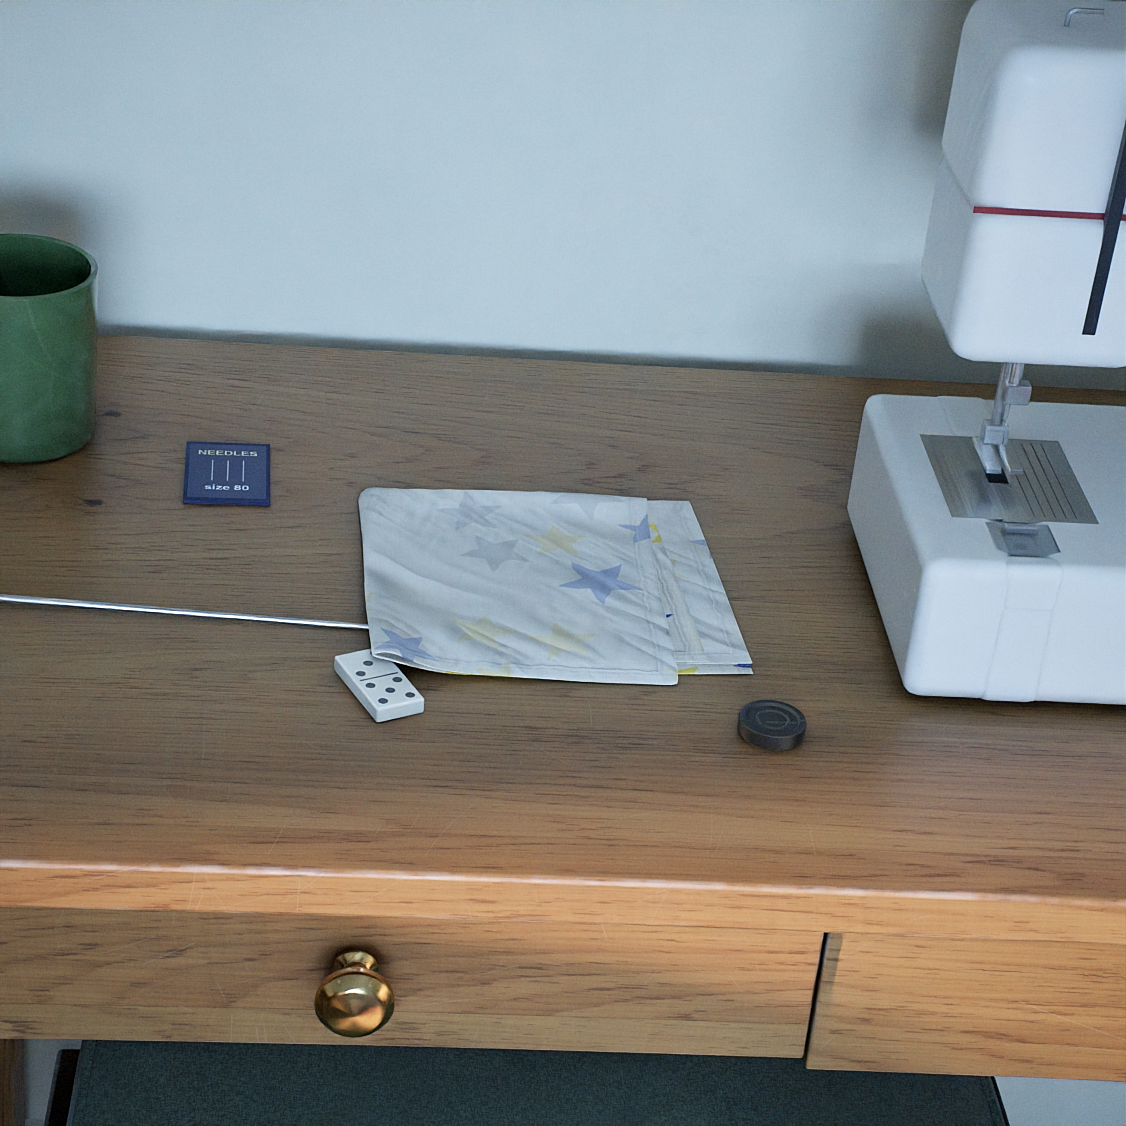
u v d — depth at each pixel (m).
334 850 1.034
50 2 1.362
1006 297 1.113
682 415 1.412
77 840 1.025
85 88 1.386
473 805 1.069
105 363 1.403
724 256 1.459
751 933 1.086
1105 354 1.131
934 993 1.112
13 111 1.391
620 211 1.441
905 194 1.446
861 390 1.461
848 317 1.484
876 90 1.414
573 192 1.433
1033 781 1.124
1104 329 1.124
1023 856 1.074
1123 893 1.058
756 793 1.096
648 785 1.094
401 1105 1.258
